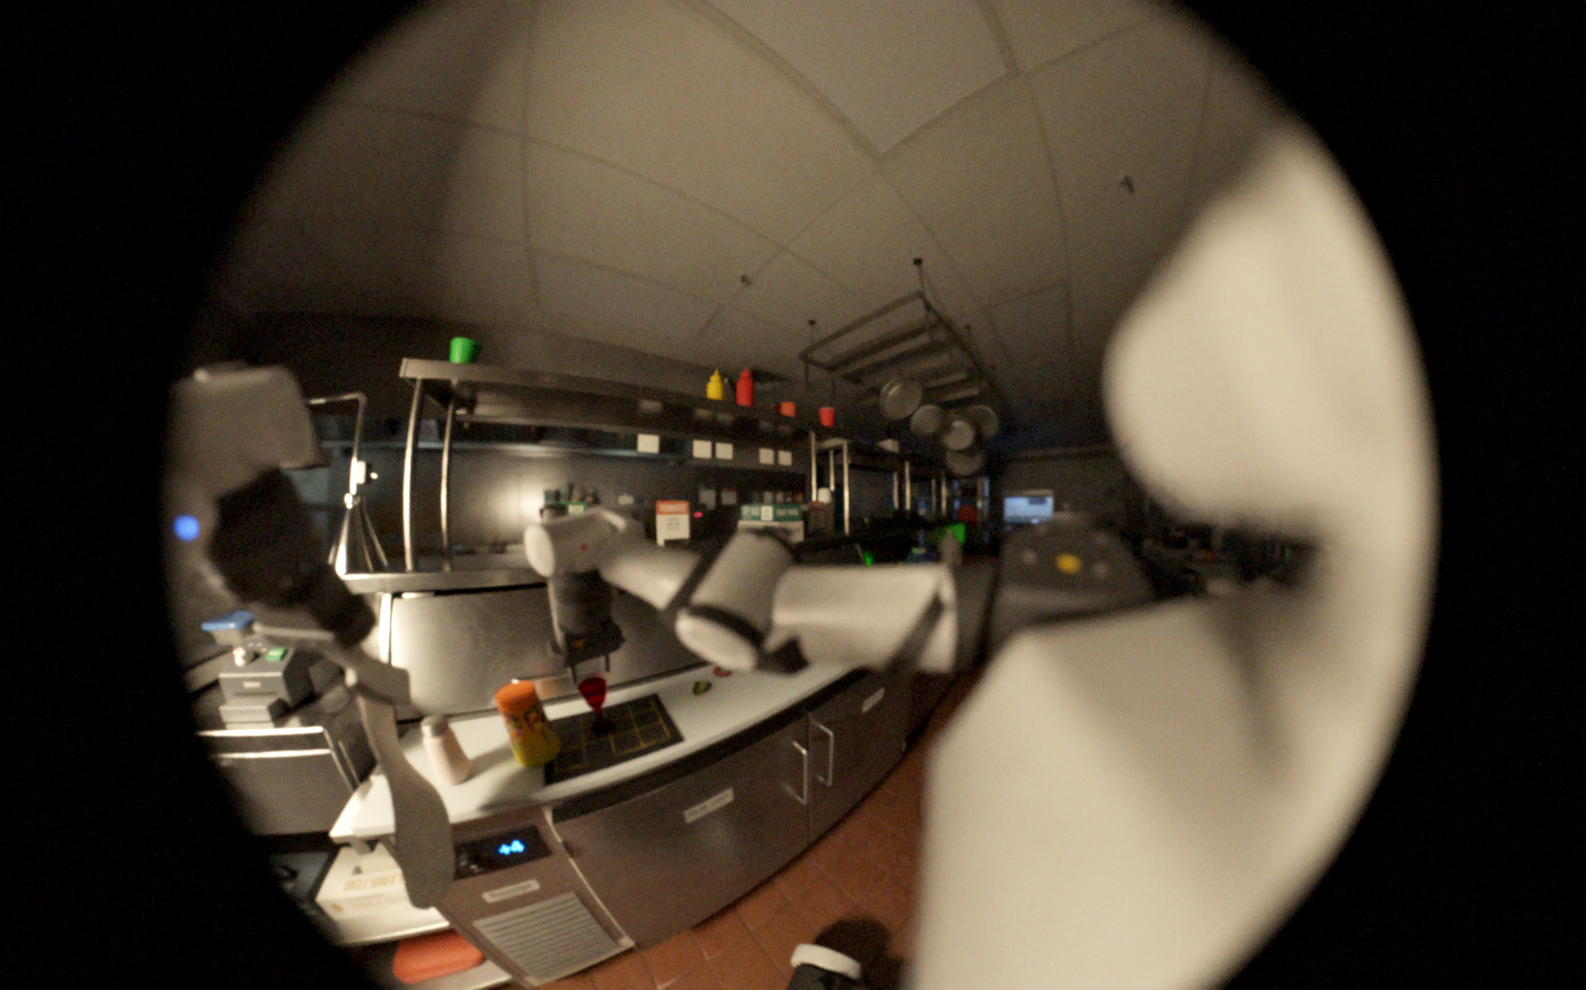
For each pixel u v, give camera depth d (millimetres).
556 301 1286
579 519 316
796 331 1994
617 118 441
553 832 270
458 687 322
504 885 175
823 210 950
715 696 547
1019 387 2689
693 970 273
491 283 960
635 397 684
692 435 1109
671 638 657
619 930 268
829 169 745
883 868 621
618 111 419
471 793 184
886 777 1070
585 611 320
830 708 695
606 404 789
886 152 650
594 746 349
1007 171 615
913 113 486
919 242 1092
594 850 278
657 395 724
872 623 197
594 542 325
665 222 944
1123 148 333
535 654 451
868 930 406
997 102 376
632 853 320
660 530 860
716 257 1216
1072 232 783
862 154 669
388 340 801
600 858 280
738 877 461
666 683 578
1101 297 1117
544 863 238
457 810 151
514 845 216
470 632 381
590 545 318
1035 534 188
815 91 443
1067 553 154
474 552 1855
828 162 714
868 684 814
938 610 180
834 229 1060
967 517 2829
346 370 633
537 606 495
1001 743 65
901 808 881
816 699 704
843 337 2074
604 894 259
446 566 420
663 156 627
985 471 7066
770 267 1323
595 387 613
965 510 2842
